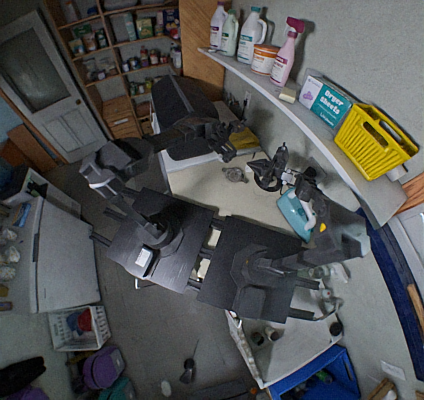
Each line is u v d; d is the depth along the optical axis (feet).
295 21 0.868
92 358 2.582
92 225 5.288
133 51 4.338
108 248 1.917
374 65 0.746
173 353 3.589
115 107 5.604
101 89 5.163
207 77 3.381
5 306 1.509
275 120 2.497
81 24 2.632
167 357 3.513
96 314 3.515
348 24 0.719
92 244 4.897
